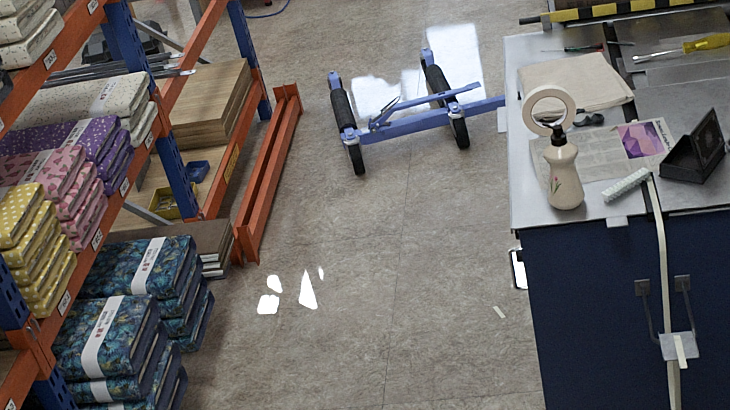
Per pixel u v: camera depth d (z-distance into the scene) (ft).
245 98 13.398
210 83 13.239
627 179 6.746
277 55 16.035
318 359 9.812
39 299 7.431
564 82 8.005
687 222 6.553
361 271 10.848
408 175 12.252
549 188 6.697
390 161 12.611
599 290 6.921
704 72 7.834
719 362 7.178
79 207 8.213
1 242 7.148
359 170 12.330
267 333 10.305
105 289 8.894
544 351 7.267
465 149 12.478
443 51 14.904
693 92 7.618
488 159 12.177
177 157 10.596
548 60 8.534
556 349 7.246
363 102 14.079
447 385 9.150
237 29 13.507
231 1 13.291
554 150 6.514
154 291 8.835
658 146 7.103
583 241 6.711
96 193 8.542
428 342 9.687
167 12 18.763
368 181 12.328
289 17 17.266
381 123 12.677
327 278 10.870
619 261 6.773
